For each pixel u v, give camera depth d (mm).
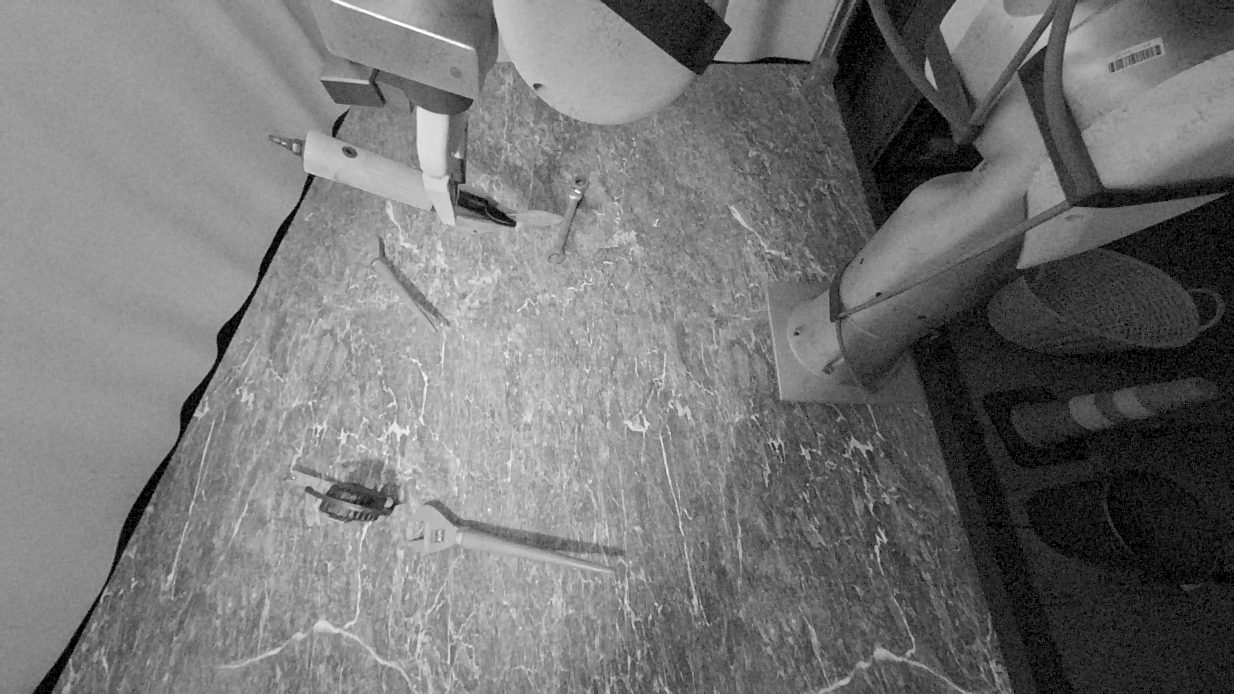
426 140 329
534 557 458
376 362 600
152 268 529
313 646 451
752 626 452
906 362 573
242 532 503
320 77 304
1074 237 264
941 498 505
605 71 170
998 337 1519
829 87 860
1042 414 1276
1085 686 1074
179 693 435
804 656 439
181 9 557
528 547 465
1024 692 425
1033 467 1316
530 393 575
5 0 403
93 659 449
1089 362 1470
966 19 284
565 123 824
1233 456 1320
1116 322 1410
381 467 534
